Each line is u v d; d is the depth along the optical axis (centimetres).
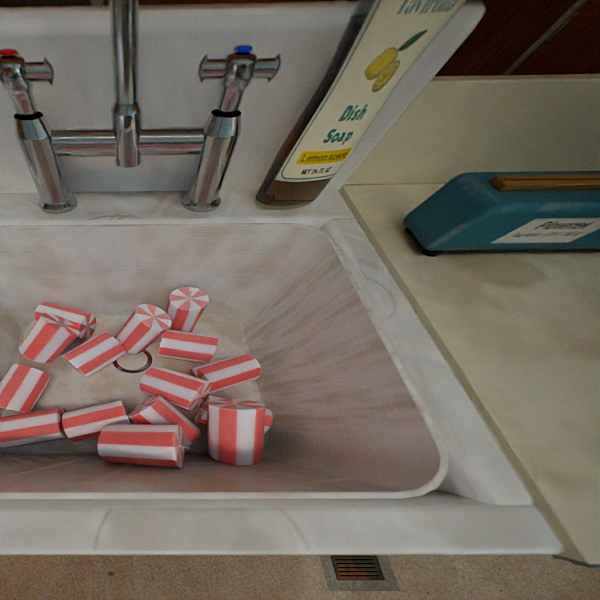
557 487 15.1
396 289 22.2
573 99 21.8
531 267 23.2
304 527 14.3
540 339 19.7
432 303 21.4
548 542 13.9
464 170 27.7
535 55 20.2
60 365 41.5
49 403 38.6
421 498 15.5
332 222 26.6
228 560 85.5
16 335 42.5
